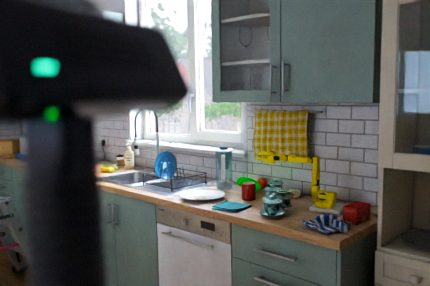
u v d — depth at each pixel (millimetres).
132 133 3765
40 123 359
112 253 3020
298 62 2146
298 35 2130
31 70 265
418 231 2043
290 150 2560
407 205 2089
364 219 2039
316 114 2489
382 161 1837
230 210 2248
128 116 3755
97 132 4113
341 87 2003
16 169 4017
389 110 1795
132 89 348
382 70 1798
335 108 2404
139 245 2786
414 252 1837
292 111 2518
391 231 1972
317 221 1984
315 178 2253
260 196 2569
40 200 353
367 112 2281
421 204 2113
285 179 2684
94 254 373
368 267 2003
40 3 297
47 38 289
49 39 290
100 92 314
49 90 272
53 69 281
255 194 2485
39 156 357
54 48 290
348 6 1941
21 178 3857
